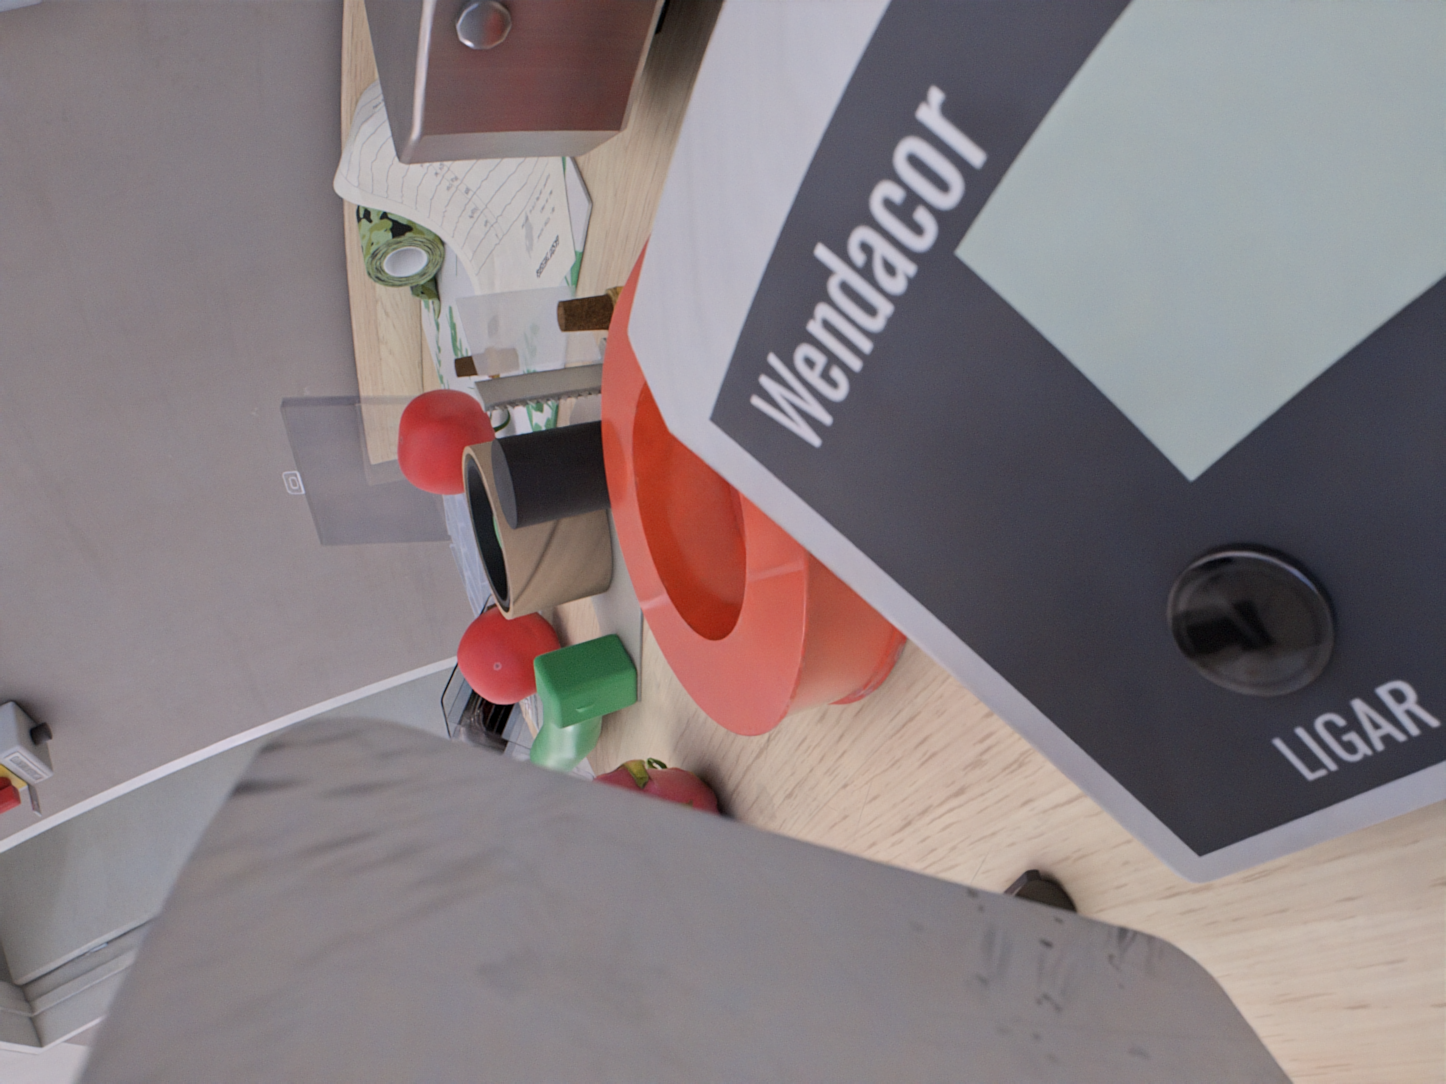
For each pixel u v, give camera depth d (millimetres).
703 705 231
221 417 461
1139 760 106
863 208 61
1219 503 73
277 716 871
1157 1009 68
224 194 309
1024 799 194
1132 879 179
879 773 237
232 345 414
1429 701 80
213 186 298
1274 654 81
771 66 53
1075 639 94
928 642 105
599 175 222
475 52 115
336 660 866
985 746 196
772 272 69
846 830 268
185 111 240
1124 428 70
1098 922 76
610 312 212
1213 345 61
